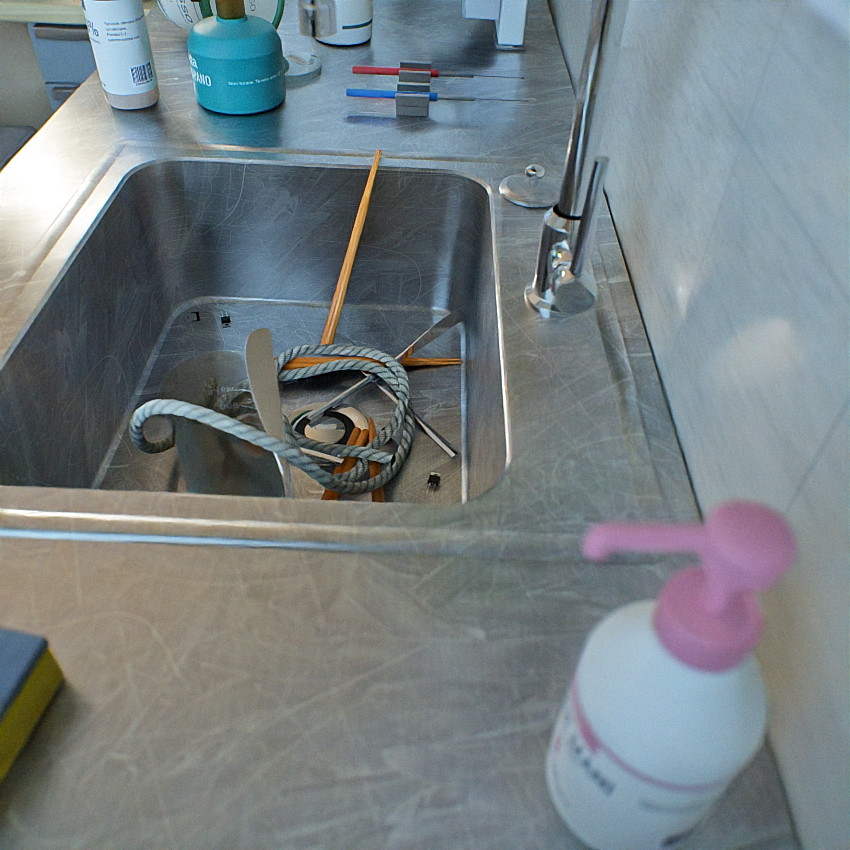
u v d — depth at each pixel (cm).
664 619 26.3
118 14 83.4
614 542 23.5
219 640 41.4
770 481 40.1
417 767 36.9
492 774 36.8
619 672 28.6
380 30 115.0
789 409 38.3
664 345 58.7
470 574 45.1
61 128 86.4
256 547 45.9
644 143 66.8
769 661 39.3
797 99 39.0
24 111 252.8
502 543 46.3
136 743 37.3
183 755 36.9
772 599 39.2
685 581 27.1
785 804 37.0
